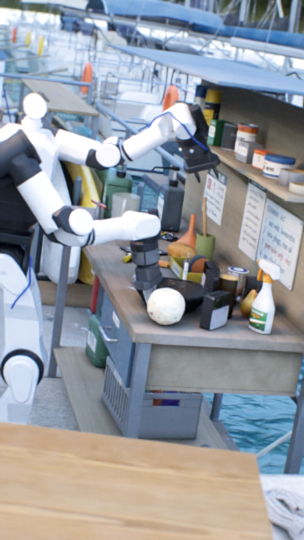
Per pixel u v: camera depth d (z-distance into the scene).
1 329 5.348
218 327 3.052
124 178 4.344
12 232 3.021
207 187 4.312
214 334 2.986
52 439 1.820
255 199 3.678
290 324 3.201
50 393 4.570
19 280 3.031
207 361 3.035
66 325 5.573
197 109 3.084
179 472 1.760
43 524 1.515
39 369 3.131
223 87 4.192
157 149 5.848
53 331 4.705
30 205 2.797
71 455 1.766
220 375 3.058
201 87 4.162
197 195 4.461
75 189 5.760
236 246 3.858
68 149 3.171
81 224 2.804
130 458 1.788
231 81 2.721
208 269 3.309
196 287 3.265
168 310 2.950
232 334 3.011
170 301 2.952
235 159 3.513
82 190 5.849
